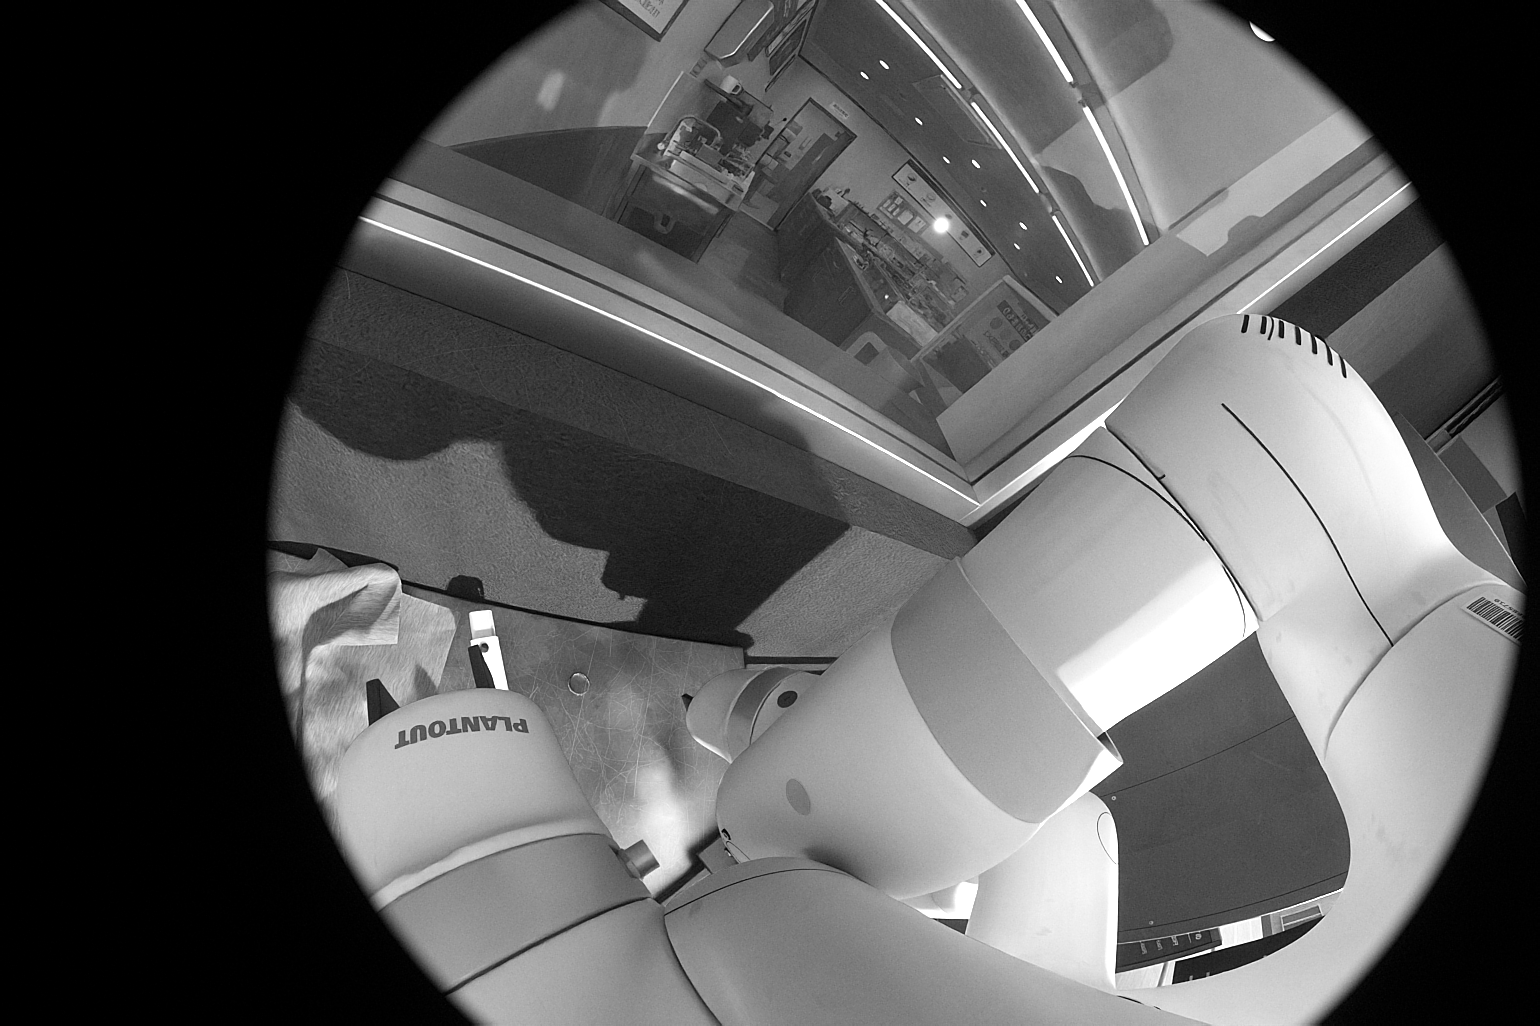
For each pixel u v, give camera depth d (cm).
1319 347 5.4
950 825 7.3
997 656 7.9
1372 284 16.9
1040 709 7.2
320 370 6.0
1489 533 17.5
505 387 13.3
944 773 7.5
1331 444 5.1
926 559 37.0
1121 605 8.3
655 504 22.3
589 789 23.2
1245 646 42.1
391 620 15.3
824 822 8.6
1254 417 6.1
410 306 9.4
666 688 33.4
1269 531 6.2
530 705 8.7
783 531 28.1
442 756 5.2
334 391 7.1
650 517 23.0
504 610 24.5
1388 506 5.1
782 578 33.5
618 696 29.4
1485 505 45.2
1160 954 121.9
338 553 12.9
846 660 10.8
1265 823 32.7
